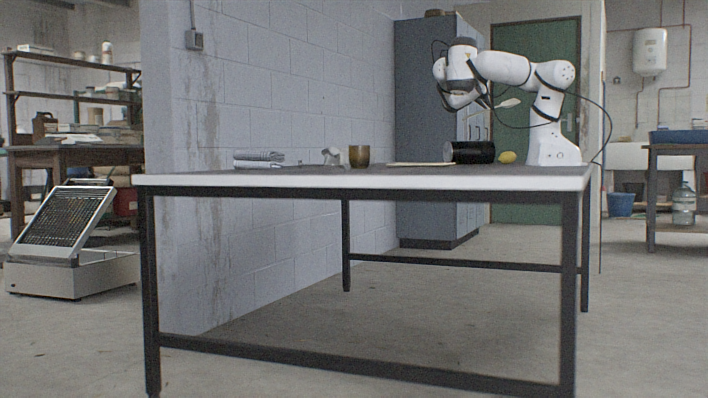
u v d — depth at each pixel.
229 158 2.746
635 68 7.146
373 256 3.240
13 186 4.876
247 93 2.865
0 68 10.079
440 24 4.522
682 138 4.537
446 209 4.615
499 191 1.415
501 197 1.415
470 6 6.202
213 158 2.638
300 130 3.348
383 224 4.555
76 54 5.302
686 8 7.128
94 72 11.107
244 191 1.692
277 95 3.117
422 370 1.531
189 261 2.503
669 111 7.271
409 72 4.652
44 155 4.716
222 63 2.685
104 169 6.473
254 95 2.920
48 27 10.903
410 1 5.021
